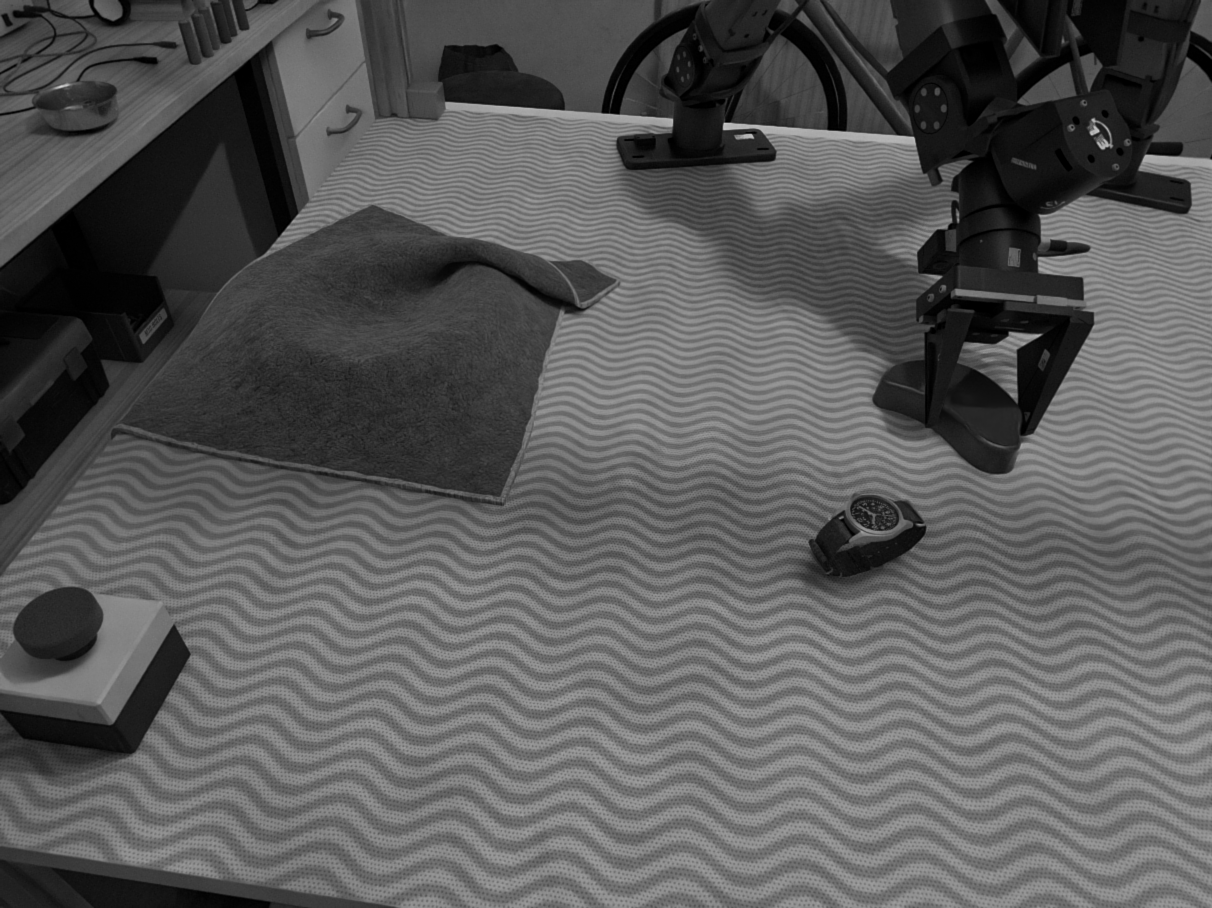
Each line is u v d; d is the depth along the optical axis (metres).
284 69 1.717
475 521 0.617
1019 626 0.561
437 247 0.761
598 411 0.708
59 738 0.482
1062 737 0.505
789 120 2.723
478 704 0.512
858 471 0.663
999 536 0.618
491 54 2.731
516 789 0.475
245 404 0.685
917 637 0.553
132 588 0.568
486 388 0.694
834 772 0.486
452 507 0.627
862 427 0.700
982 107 0.653
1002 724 0.510
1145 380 0.754
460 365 0.688
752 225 0.938
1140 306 0.839
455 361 0.687
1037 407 0.671
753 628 0.556
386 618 0.555
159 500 0.625
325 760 0.485
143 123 1.258
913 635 0.554
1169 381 0.753
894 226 0.943
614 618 0.559
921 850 0.455
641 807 0.469
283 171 1.775
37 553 0.587
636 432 0.690
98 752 0.485
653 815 0.466
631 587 0.577
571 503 0.632
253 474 0.647
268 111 1.690
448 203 0.959
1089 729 0.509
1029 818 0.469
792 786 0.479
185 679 0.520
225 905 1.235
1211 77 2.129
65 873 1.263
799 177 1.024
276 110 1.750
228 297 0.806
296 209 1.849
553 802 0.470
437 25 2.744
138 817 0.459
